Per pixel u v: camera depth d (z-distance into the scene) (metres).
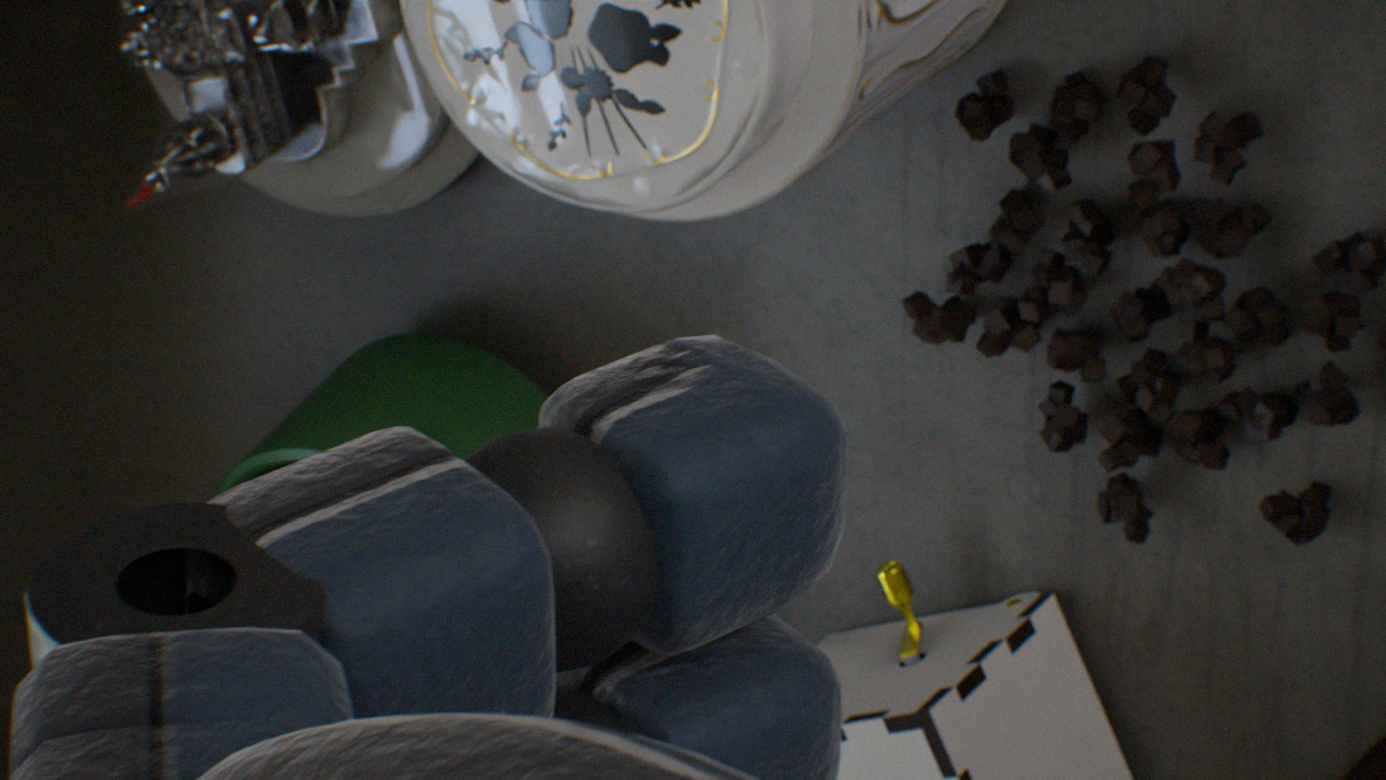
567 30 0.596
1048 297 0.656
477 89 0.611
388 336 0.740
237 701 0.215
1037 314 0.657
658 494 0.239
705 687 0.252
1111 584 0.683
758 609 0.247
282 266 0.746
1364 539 0.656
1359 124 0.626
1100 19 0.641
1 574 0.816
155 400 0.775
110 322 0.773
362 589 0.226
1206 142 0.629
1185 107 0.640
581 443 0.241
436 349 0.713
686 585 0.242
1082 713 0.686
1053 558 0.687
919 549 0.700
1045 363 0.672
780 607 0.249
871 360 0.689
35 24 0.752
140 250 0.762
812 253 0.686
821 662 0.256
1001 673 0.671
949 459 0.690
